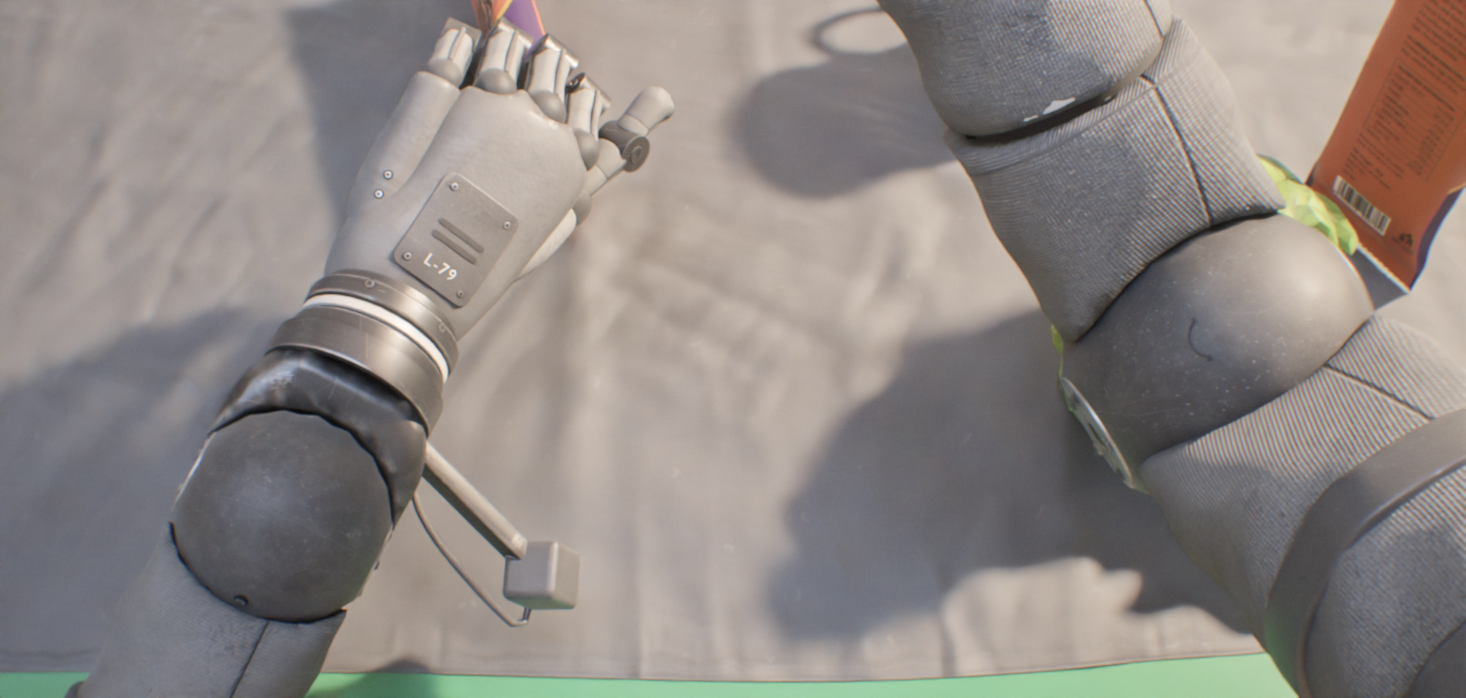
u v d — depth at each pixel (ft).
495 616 1.882
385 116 2.372
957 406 2.050
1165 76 1.184
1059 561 1.907
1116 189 1.212
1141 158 1.200
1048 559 1.912
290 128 2.362
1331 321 1.225
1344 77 2.403
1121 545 1.925
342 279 1.588
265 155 2.330
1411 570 0.941
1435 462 0.975
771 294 2.161
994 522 1.948
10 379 2.095
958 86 1.219
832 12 2.492
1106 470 1.988
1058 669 1.830
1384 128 1.956
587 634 1.867
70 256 2.212
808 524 1.951
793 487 1.982
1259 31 2.464
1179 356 1.238
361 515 1.477
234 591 1.439
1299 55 2.432
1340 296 1.241
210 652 1.415
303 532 1.426
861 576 1.904
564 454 2.005
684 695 1.823
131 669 1.414
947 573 1.908
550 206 1.709
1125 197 1.217
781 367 2.090
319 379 1.548
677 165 2.302
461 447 2.023
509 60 1.724
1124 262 1.260
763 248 2.209
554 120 1.711
